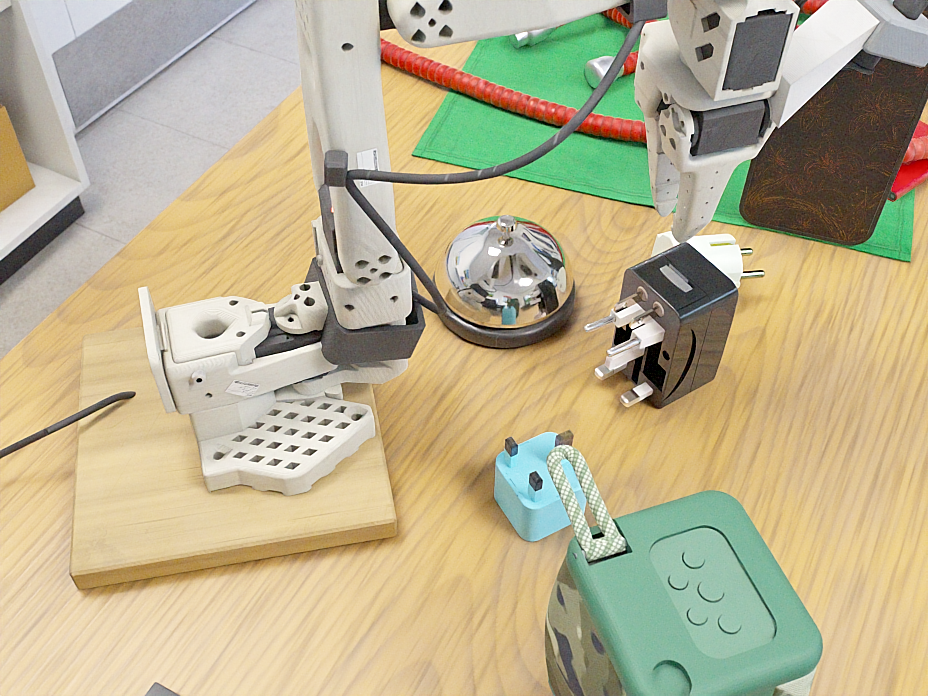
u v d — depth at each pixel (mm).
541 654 469
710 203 488
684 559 367
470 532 511
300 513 499
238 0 2500
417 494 526
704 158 463
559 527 510
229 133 2219
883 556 503
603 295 620
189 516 498
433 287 434
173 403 484
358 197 399
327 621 480
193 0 2361
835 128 590
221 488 506
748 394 570
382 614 482
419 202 675
